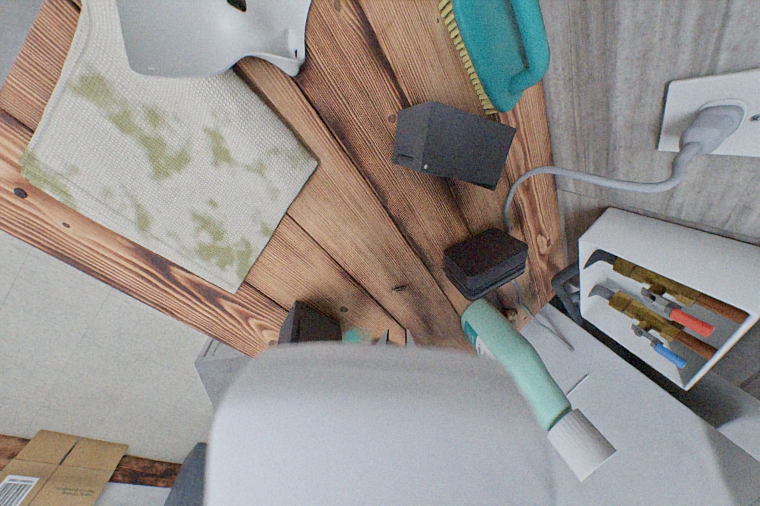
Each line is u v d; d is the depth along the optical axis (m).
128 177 0.177
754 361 0.250
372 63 0.210
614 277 0.374
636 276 0.286
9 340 0.881
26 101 0.143
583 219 0.365
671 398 0.346
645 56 0.183
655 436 0.338
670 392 0.444
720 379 0.318
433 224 0.317
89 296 0.924
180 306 0.245
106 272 0.206
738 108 0.149
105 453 1.242
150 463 1.437
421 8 0.202
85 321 0.959
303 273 0.281
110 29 0.136
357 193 0.260
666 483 0.307
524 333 0.569
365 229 0.284
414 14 0.202
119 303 0.979
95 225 0.187
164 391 1.261
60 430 1.138
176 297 0.239
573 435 0.253
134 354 1.105
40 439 1.077
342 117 0.222
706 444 0.300
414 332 0.406
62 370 1.011
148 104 0.163
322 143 0.225
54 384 1.025
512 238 0.318
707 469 0.289
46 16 0.131
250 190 0.212
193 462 1.427
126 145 0.168
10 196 0.160
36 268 0.816
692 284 0.206
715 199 0.198
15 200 0.162
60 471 1.082
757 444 0.324
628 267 0.292
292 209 0.243
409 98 0.234
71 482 1.094
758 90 0.139
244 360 0.529
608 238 0.283
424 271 0.349
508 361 0.323
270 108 0.194
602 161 0.276
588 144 0.279
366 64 0.208
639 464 0.334
